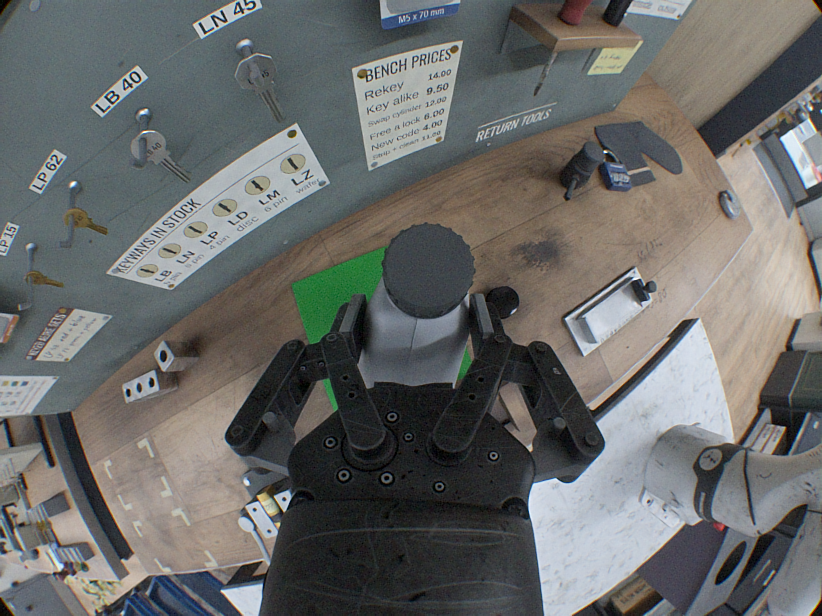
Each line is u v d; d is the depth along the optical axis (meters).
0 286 0.090
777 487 0.117
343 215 0.396
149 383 0.329
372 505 0.051
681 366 0.368
